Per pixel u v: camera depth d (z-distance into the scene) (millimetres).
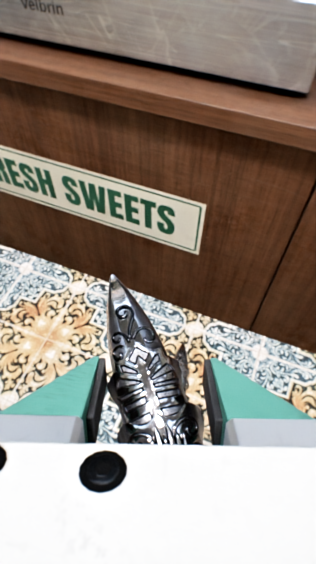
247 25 488
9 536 54
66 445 68
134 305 131
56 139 740
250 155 592
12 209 1010
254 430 84
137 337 123
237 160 609
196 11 500
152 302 509
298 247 698
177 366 123
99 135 687
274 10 464
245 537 54
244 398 100
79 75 586
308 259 711
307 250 695
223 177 646
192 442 106
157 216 792
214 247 794
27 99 691
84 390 103
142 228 843
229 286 877
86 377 109
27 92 679
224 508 58
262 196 643
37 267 545
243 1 470
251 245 744
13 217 1040
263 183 622
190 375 450
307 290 778
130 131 652
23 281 532
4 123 766
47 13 586
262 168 601
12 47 642
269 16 471
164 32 537
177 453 67
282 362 458
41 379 450
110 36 573
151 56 571
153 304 507
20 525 55
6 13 614
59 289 523
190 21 512
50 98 668
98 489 60
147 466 64
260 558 51
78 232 964
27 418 88
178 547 52
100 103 633
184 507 58
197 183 680
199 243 803
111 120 650
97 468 63
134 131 648
